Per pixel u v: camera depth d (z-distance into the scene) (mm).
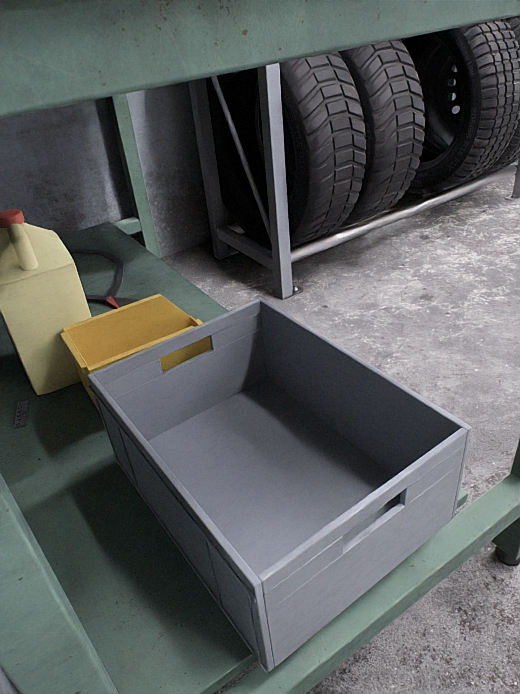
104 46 204
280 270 1579
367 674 767
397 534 603
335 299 1617
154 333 1035
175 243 1963
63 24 194
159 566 681
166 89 1701
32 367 949
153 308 1009
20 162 1559
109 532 730
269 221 1655
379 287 1657
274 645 538
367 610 637
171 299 1240
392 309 1542
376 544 580
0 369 1068
